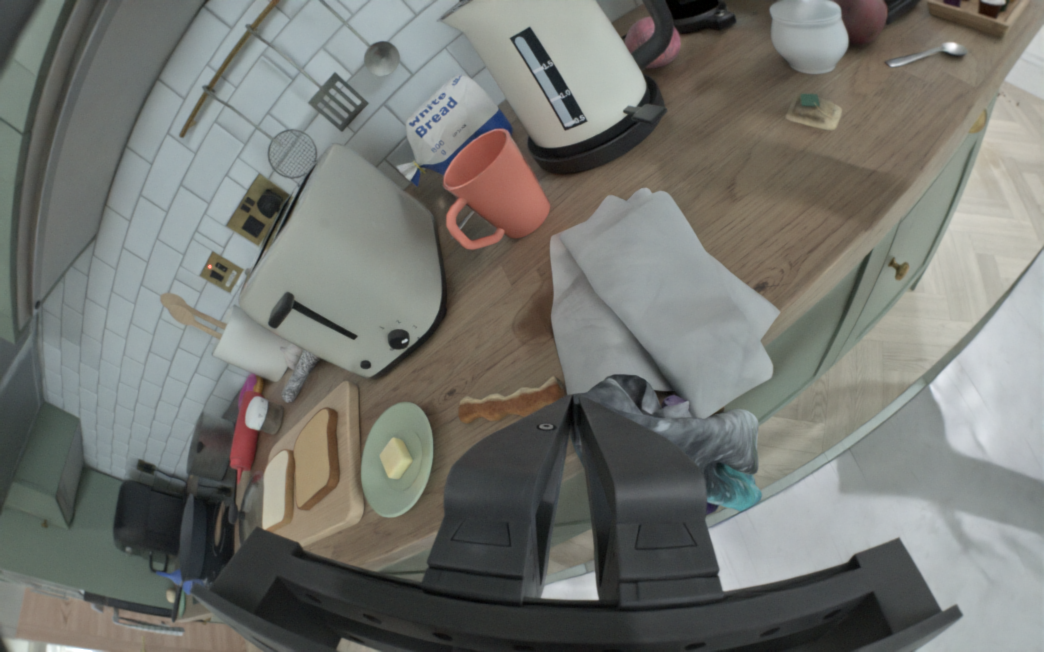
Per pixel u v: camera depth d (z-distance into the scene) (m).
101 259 0.434
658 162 0.306
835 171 0.196
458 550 0.060
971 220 0.562
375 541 0.299
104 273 0.455
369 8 0.403
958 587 0.100
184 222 0.504
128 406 0.700
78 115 0.167
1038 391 0.100
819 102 0.211
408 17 0.436
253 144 0.480
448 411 0.319
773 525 0.248
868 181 0.176
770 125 0.247
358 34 0.403
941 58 0.134
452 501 0.068
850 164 0.189
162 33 0.232
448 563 0.057
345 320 0.319
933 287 0.638
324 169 0.311
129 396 0.682
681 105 0.323
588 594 0.312
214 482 0.717
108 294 0.487
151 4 0.164
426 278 0.368
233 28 0.328
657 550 0.055
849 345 0.618
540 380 0.277
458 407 0.314
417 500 0.293
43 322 0.394
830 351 0.540
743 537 0.259
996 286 0.465
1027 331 0.122
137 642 0.984
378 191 0.380
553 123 0.326
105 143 0.271
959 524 0.127
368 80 0.491
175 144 0.402
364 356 0.363
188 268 0.567
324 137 0.530
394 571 0.580
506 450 0.082
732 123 0.273
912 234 0.355
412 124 0.435
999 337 0.149
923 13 0.149
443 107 0.425
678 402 0.193
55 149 0.148
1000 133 0.457
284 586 0.053
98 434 0.696
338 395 0.421
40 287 0.223
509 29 0.246
